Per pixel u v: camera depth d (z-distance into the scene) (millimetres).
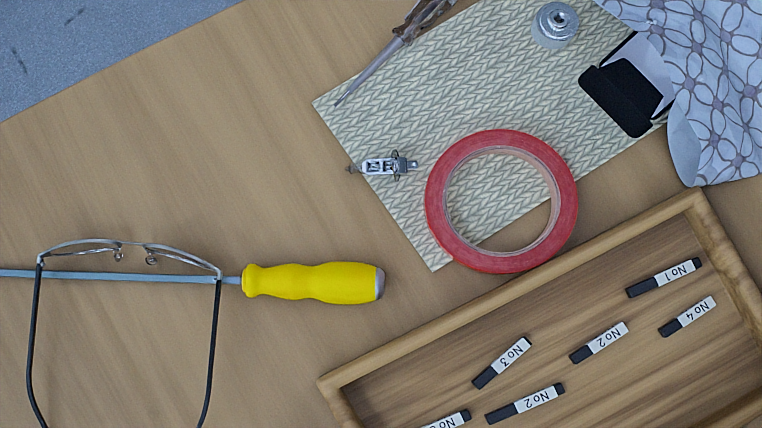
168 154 659
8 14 1614
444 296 647
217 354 641
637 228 618
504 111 660
